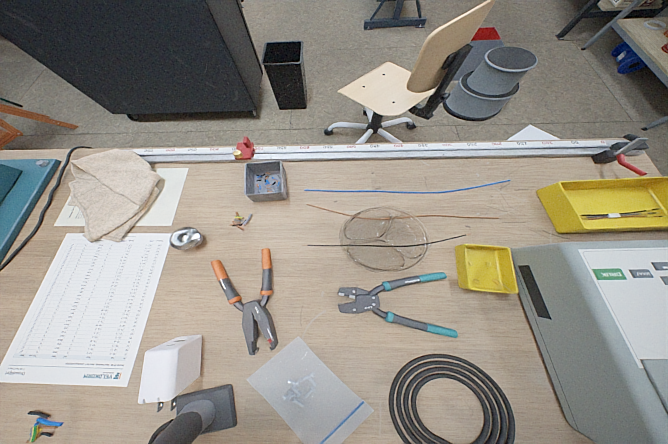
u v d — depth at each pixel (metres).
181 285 0.370
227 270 0.377
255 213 0.418
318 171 0.450
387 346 0.321
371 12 2.238
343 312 0.329
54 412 0.308
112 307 0.360
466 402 0.292
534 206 0.398
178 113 1.774
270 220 0.411
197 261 0.385
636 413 0.208
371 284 0.357
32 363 0.333
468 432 0.280
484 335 0.321
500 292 0.318
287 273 0.370
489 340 0.319
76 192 0.443
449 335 0.305
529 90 1.701
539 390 0.293
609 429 0.229
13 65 2.148
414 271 0.362
